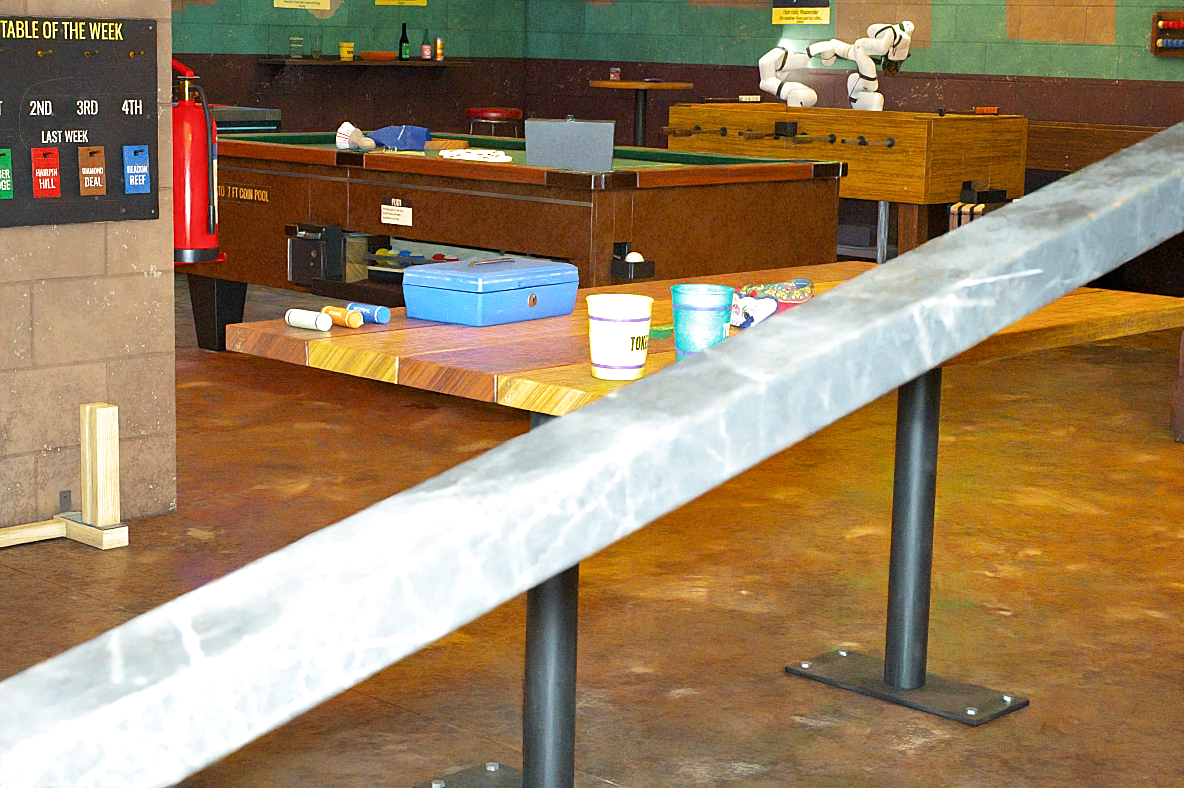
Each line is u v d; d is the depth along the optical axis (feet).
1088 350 27.598
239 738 1.520
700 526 17.125
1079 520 17.685
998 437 21.334
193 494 17.829
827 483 18.911
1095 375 25.525
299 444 20.080
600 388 8.800
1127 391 24.394
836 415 2.003
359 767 11.338
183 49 38.815
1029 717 12.465
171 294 16.861
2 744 1.410
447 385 9.311
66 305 16.162
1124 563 16.248
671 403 1.890
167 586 14.891
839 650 13.522
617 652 13.570
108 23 16.040
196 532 16.497
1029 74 36.681
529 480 1.752
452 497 1.738
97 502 15.895
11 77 15.499
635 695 12.694
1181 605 15.062
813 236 23.169
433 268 10.695
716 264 22.013
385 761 11.441
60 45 15.762
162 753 1.471
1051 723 12.365
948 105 37.909
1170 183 2.419
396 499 1.750
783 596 15.036
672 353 9.823
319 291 22.946
